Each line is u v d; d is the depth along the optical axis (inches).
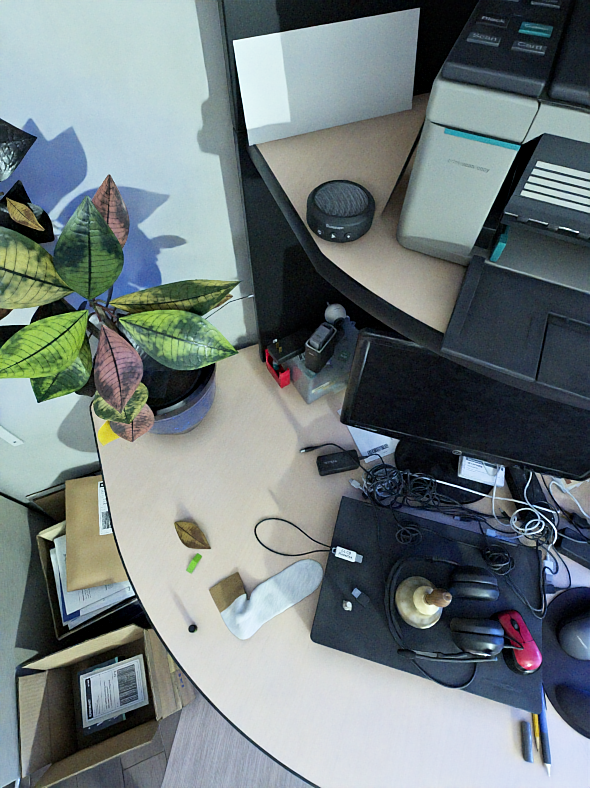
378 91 22.00
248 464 35.88
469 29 13.12
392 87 22.11
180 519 33.62
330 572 29.91
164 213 27.64
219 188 27.65
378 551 30.60
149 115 22.64
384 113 22.85
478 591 26.48
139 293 19.94
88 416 42.85
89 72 20.19
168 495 34.56
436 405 28.48
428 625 28.07
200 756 49.35
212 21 20.35
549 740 26.92
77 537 46.28
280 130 21.54
